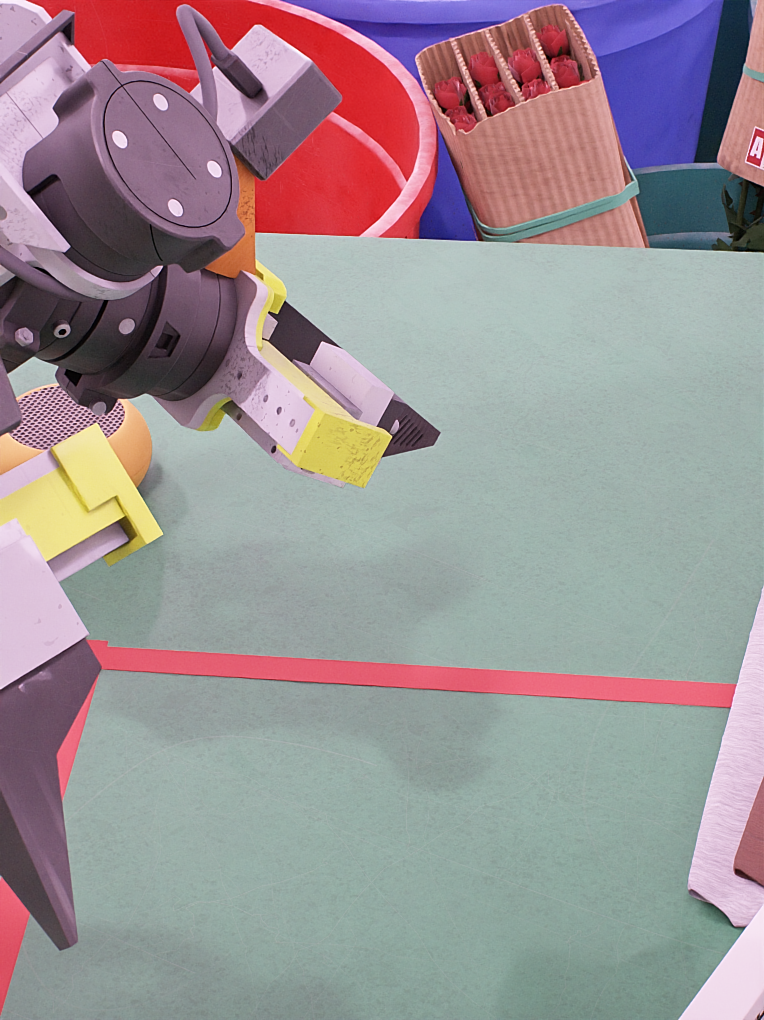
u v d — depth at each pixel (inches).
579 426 51.49
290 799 42.52
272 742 43.71
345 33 82.09
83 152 31.57
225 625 46.38
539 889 40.69
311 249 57.51
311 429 33.82
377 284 56.20
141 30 86.42
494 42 77.78
